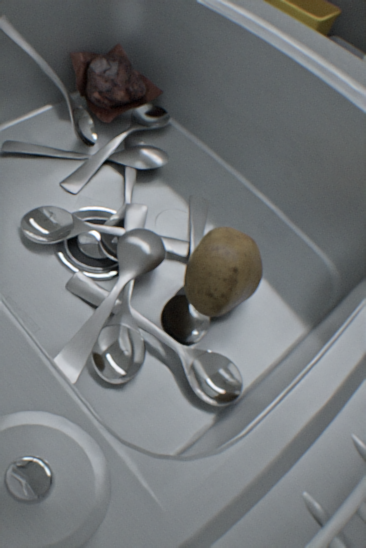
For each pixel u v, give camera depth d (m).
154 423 0.399
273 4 1.589
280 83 0.412
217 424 0.378
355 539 0.186
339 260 0.461
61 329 0.442
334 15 1.504
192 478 0.203
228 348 0.431
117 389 0.415
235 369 0.410
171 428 0.397
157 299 0.456
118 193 0.520
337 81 0.361
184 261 0.477
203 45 0.466
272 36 0.394
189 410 0.404
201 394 0.402
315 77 0.371
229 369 0.413
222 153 0.540
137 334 0.424
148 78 0.571
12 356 0.233
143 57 0.555
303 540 0.189
